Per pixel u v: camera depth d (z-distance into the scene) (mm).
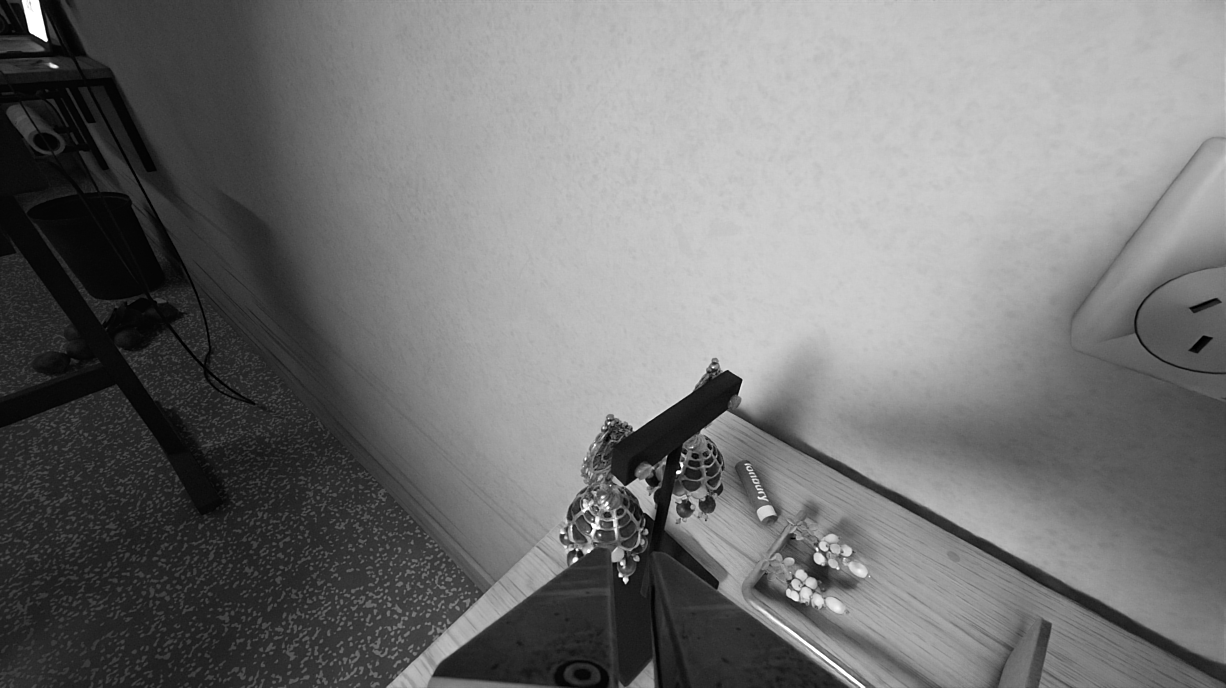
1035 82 206
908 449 313
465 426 789
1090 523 263
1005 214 231
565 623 82
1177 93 183
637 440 158
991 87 215
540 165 420
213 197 1231
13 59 1391
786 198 295
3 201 934
